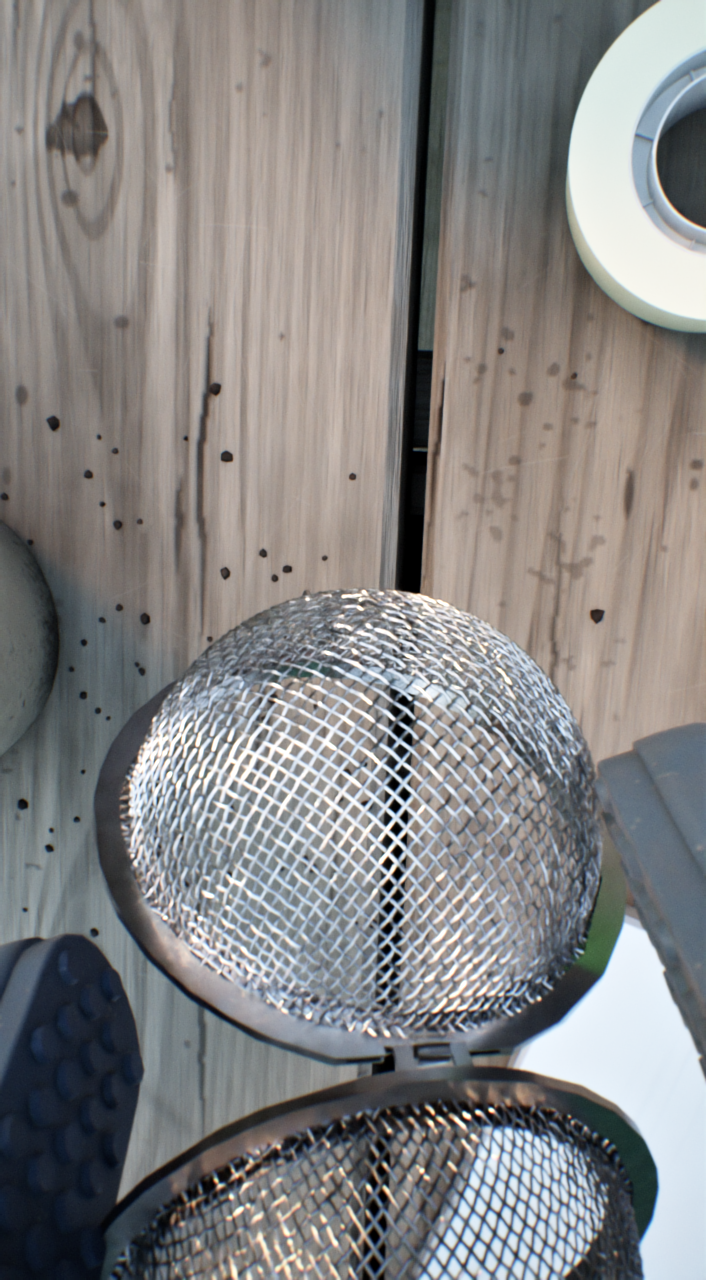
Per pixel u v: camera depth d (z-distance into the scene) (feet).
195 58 0.663
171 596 0.729
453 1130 0.249
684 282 0.574
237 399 0.696
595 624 0.677
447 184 0.653
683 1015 0.235
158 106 0.673
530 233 0.643
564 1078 0.702
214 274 0.685
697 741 0.253
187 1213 0.250
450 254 0.655
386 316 0.668
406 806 0.253
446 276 0.660
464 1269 0.229
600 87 0.565
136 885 0.283
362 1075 0.770
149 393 0.707
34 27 0.679
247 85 0.660
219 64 0.661
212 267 0.684
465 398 0.668
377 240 0.661
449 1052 0.255
